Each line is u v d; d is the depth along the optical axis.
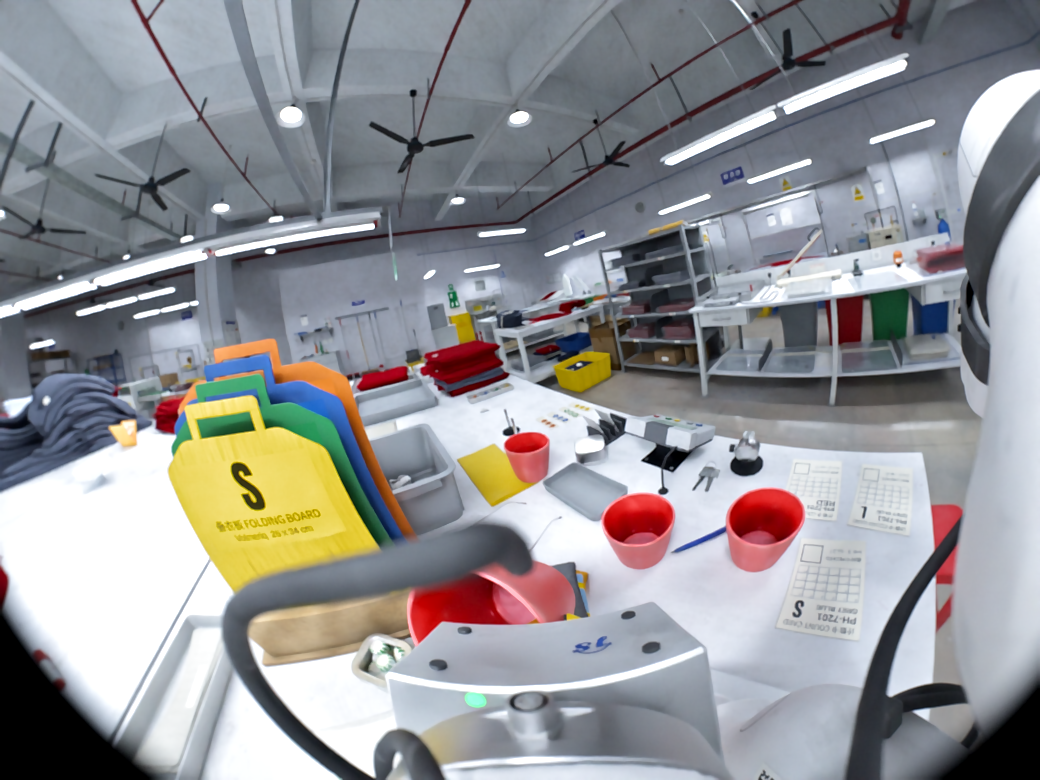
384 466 0.538
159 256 0.563
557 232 9.198
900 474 0.120
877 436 0.661
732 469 0.376
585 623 0.052
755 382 1.988
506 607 0.120
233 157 2.700
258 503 0.130
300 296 4.151
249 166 3.184
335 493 0.195
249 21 1.018
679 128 4.832
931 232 1.419
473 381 1.254
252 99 1.578
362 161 4.981
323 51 2.033
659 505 0.301
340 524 0.180
